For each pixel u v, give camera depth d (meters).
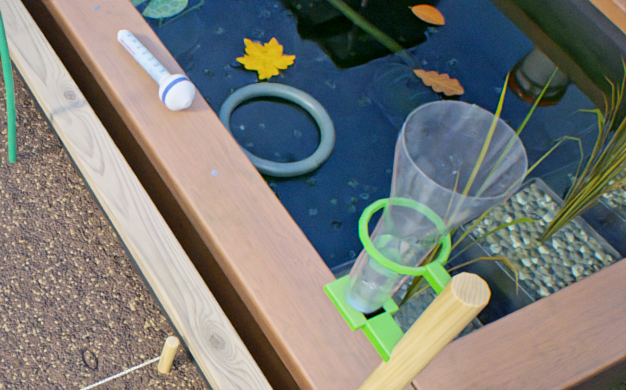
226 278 1.143
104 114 1.335
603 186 1.118
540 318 1.049
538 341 1.033
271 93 1.341
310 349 1.025
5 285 1.117
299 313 1.049
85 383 1.047
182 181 1.149
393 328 0.651
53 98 1.182
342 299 0.664
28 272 1.128
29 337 1.084
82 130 1.153
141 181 1.296
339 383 1.002
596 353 1.025
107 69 1.252
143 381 1.056
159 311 1.100
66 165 1.219
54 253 1.145
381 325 0.653
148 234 1.069
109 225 1.165
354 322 0.654
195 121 1.203
